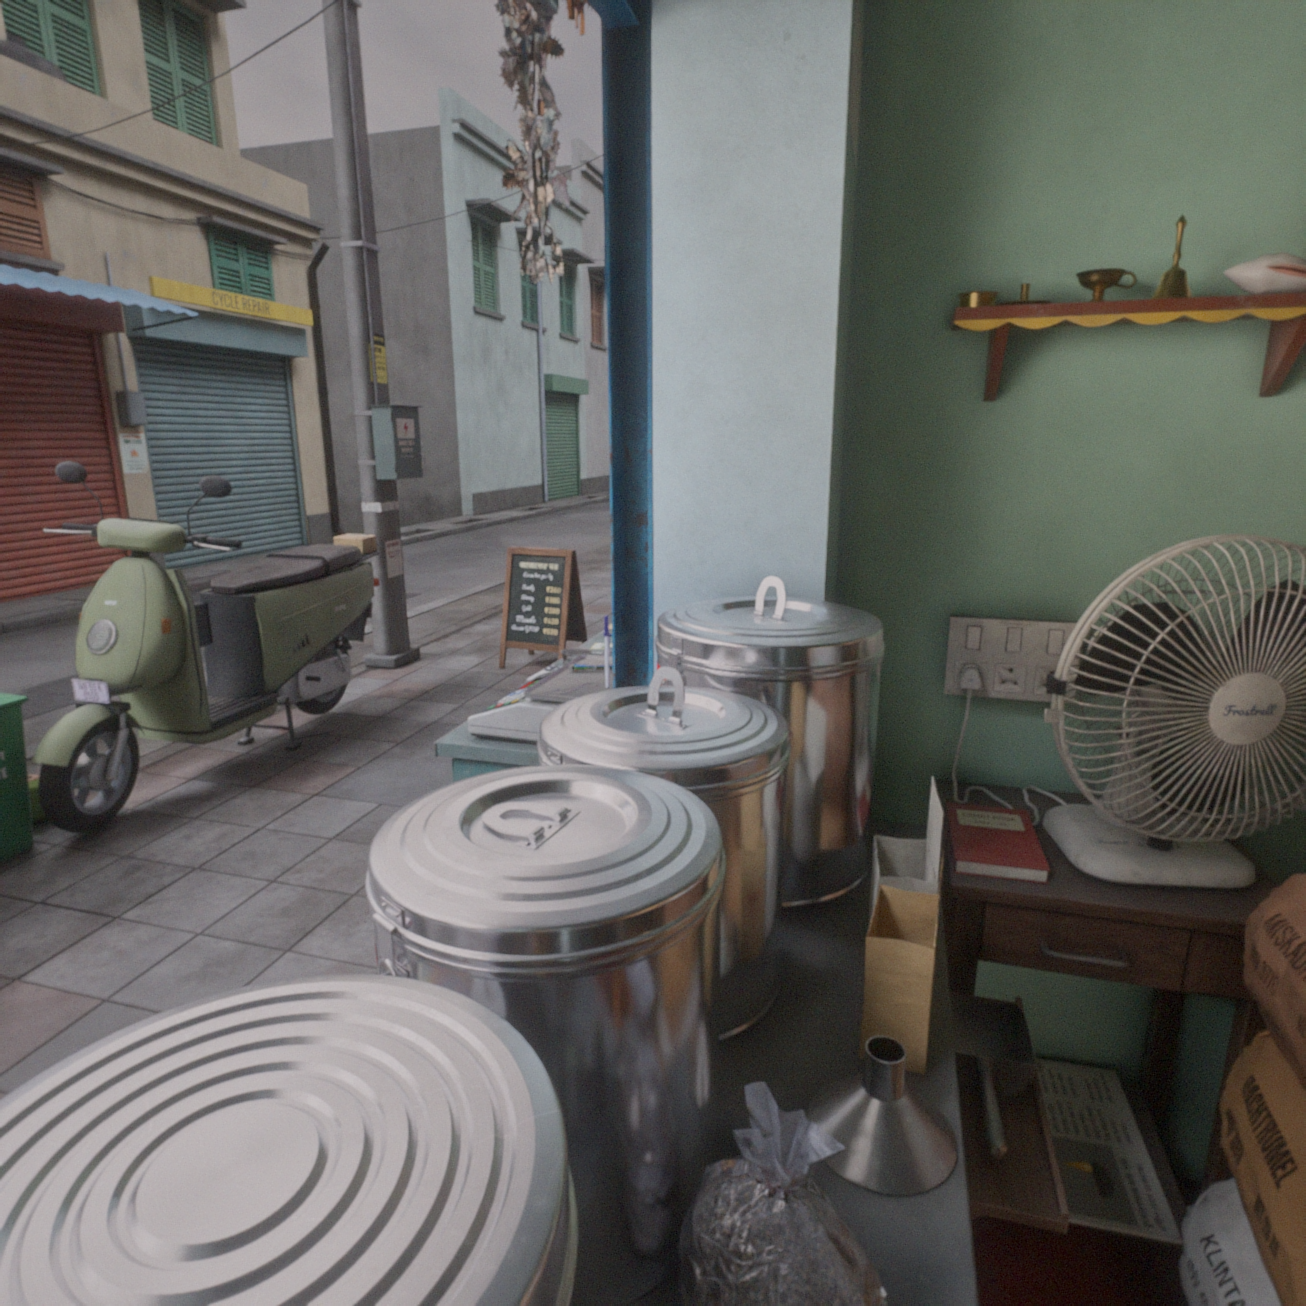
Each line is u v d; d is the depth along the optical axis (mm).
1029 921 1156
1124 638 1084
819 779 996
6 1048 1932
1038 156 1267
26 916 2466
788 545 1220
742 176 1122
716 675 977
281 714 4266
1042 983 1568
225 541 3125
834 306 1128
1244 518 1302
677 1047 534
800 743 978
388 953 505
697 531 1253
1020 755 1481
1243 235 1220
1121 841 1209
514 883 502
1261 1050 988
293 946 2323
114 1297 257
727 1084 755
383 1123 322
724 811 744
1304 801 1083
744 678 963
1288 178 1190
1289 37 1154
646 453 1296
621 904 491
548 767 691
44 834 2978
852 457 1443
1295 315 1122
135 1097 337
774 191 1116
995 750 1491
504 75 1046
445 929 482
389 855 547
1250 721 1037
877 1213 629
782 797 809
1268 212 1206
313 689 3910
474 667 5125
